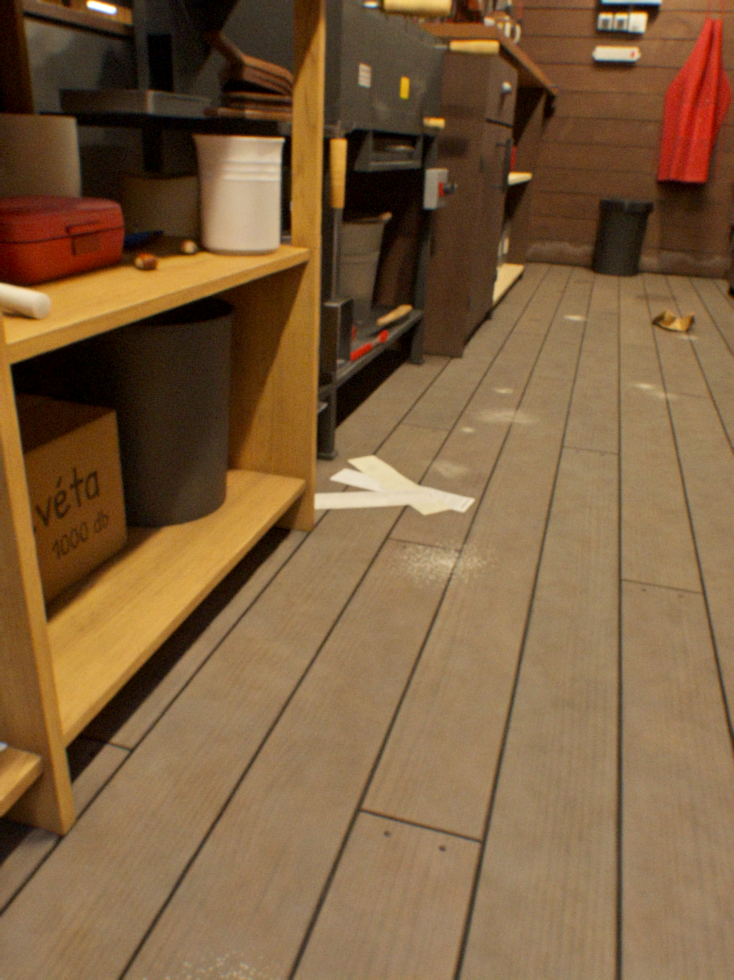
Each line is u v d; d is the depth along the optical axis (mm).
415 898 718
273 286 1220
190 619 1114
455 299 2485
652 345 2867
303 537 1359
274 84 1197
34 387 1421
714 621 1173
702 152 4180
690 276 4594
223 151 1020
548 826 803
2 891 702
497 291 3354
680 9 4097
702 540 1421
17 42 1185
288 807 810
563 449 1822
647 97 4293
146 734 905
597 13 4208
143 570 1036
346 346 1527
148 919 686
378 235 2092
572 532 1428
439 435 1868
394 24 1646
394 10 1428
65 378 1396
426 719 944
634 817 819
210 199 1054
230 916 693
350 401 2079
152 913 691
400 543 1357
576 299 3681
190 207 1303
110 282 848
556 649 1090
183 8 1344
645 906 721
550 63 4363
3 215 777
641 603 1213
